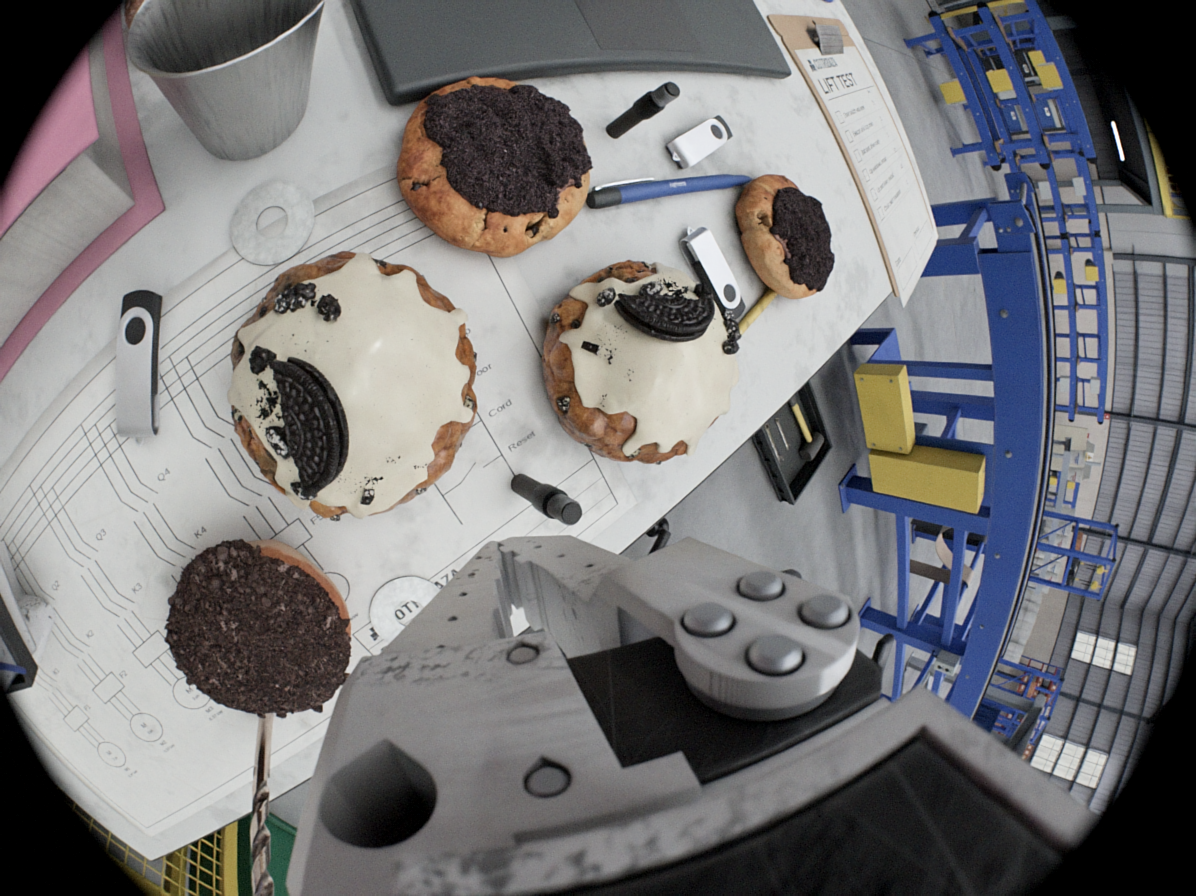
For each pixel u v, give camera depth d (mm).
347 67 140
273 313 119
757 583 52
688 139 227
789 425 1447
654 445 205
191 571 121
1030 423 890
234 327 140
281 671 131
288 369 109
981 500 1119
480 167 154
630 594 57
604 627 67
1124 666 7708
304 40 83
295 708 138
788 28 284
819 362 326
